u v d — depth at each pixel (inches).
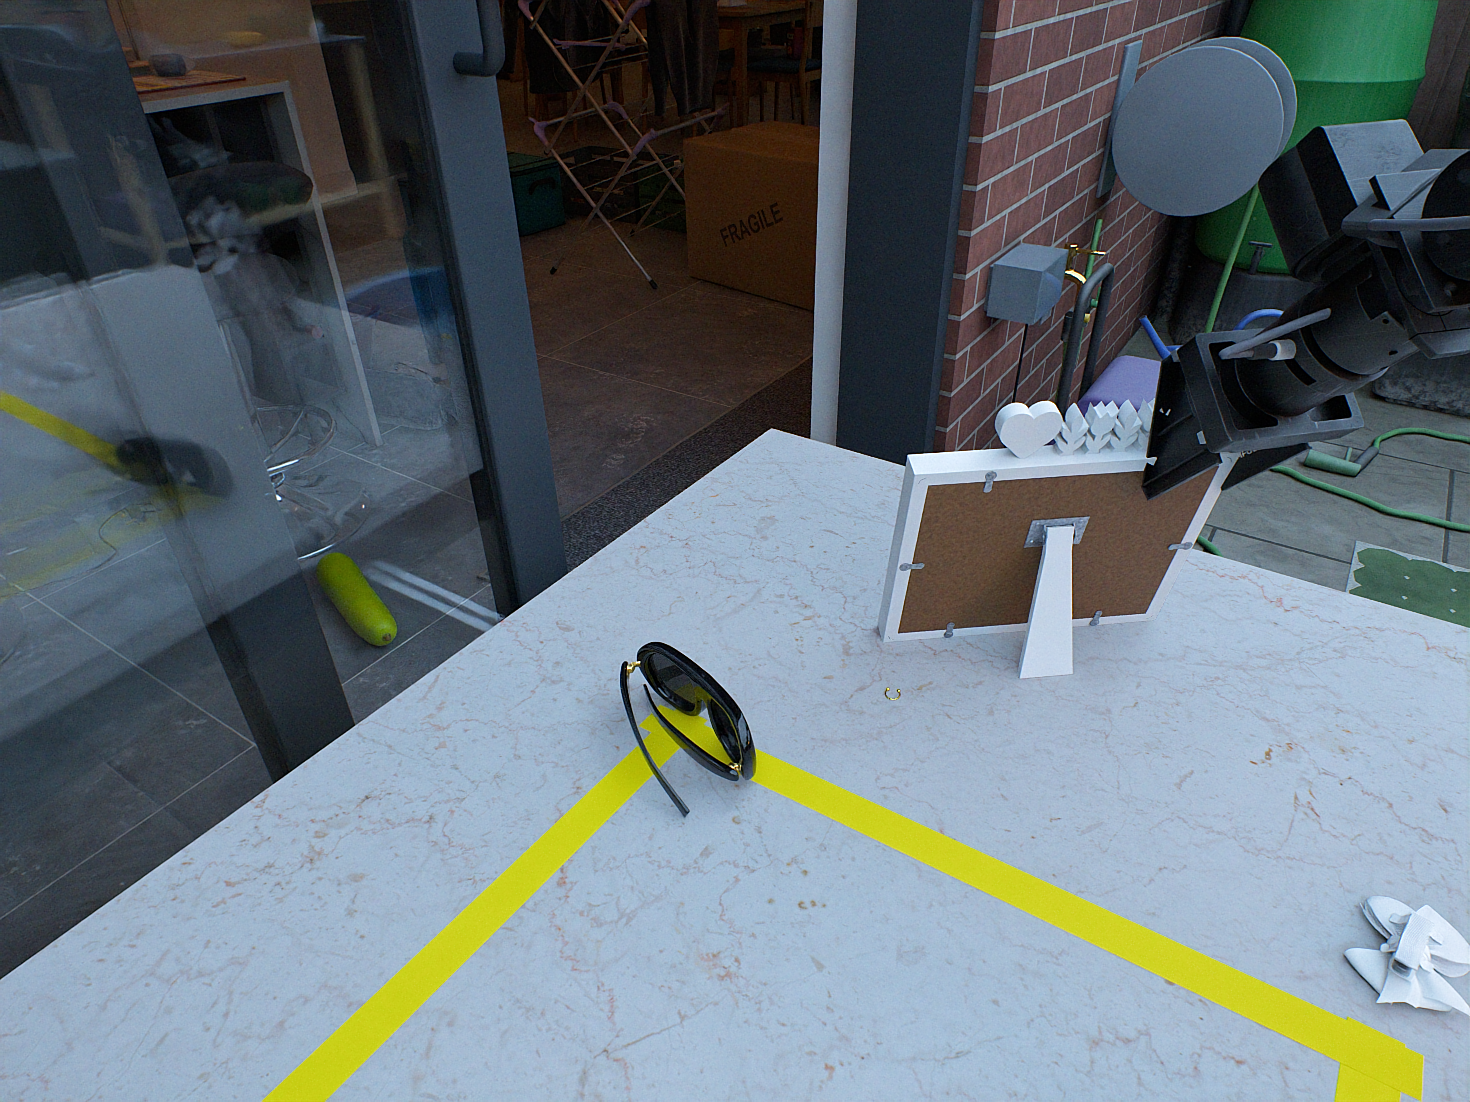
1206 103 77.74
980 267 66.70
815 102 285.31
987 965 20.82
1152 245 117.57
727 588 32.66
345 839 23.99
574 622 31.23
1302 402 21.65
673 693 27.60
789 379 114.92
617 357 122.45
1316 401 21.57
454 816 24.55
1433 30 105.18
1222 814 24.16
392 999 20.40
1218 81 76.56
